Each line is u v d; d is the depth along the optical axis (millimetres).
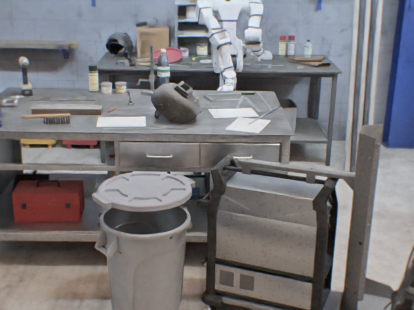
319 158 6258
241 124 4017
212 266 3543
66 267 4156
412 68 6326
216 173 3400
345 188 5524
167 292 3524
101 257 4288
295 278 3401
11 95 4625
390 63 6550
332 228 3535
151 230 3804
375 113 6726
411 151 6502
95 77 4699
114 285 3546
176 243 3440
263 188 3372
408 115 6487
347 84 6621
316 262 3301
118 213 3699
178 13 6371
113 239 3359
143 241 3340
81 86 6614
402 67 6322
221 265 3529
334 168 5995
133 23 6402
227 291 3568
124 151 3858
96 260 4248
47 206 4182
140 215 3777
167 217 3756
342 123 6761
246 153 3866
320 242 3258
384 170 5964
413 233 4709
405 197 5355
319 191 3218
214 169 3404
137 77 6585
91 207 4451
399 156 6349
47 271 4104
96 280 4006
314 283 3343
